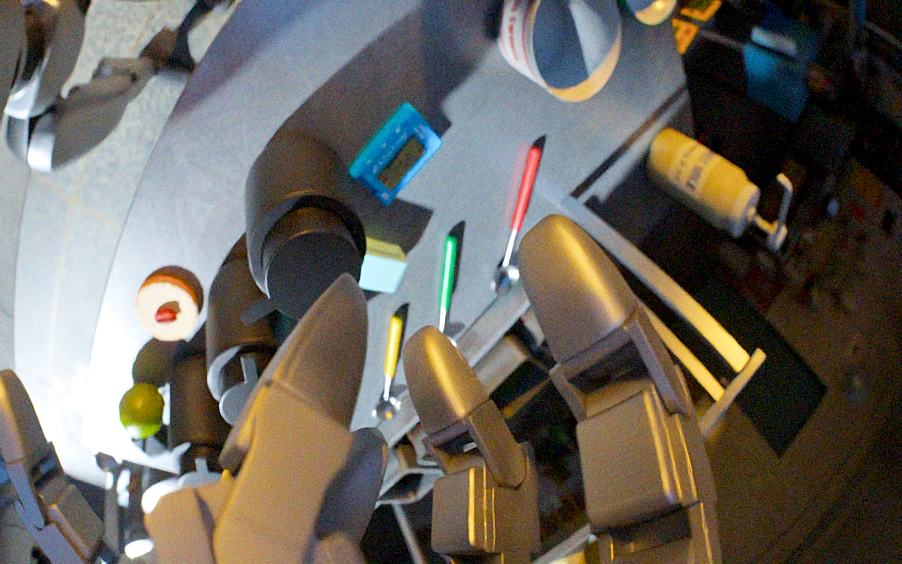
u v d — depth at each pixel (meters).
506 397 0.609
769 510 2.238
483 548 0.086
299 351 0.051
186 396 0.303
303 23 0.227
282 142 0.256
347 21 0.241
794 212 2.976
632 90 0.409
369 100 0.290
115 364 0.297
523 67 0.284
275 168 0.228
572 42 0.313
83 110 0.274
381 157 0.315
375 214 0.361
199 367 0.331
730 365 0.272
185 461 0.266
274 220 0.203
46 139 0.221
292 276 0.202
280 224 0.202
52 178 0.627
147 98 0.715
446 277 0.440
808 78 0.699
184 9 0.634
